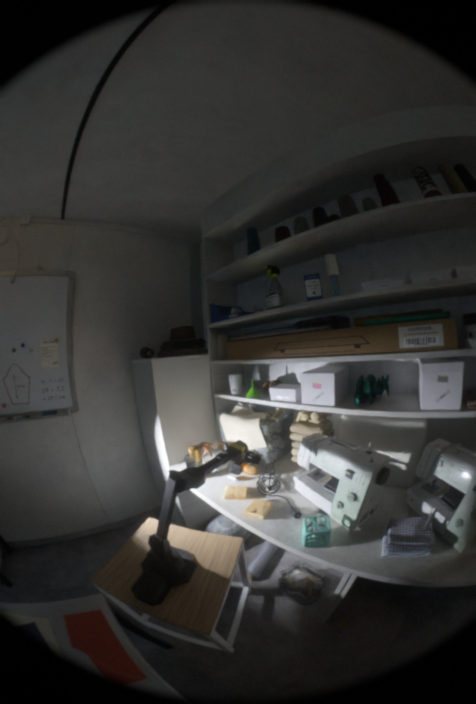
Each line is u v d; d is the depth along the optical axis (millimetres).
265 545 957
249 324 1375
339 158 616
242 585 606
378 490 508
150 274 1540
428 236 619
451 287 459
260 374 1443
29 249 804
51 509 750
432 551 221
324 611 318
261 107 481
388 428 696
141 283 1484
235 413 1324
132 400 1393
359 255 874
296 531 544
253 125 602
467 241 469
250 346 1132
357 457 577
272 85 340
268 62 206
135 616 259
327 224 741
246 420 1107
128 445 1320
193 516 1126
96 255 1198
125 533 1035
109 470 1172
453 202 351
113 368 1307
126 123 443
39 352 903
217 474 1012
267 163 900
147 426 1282
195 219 1474
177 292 1728
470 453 325
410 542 276
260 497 787
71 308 1071
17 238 708
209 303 1374
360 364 959
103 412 1220
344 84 254
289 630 297
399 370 813
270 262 1144
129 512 1196
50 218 878
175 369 1196
